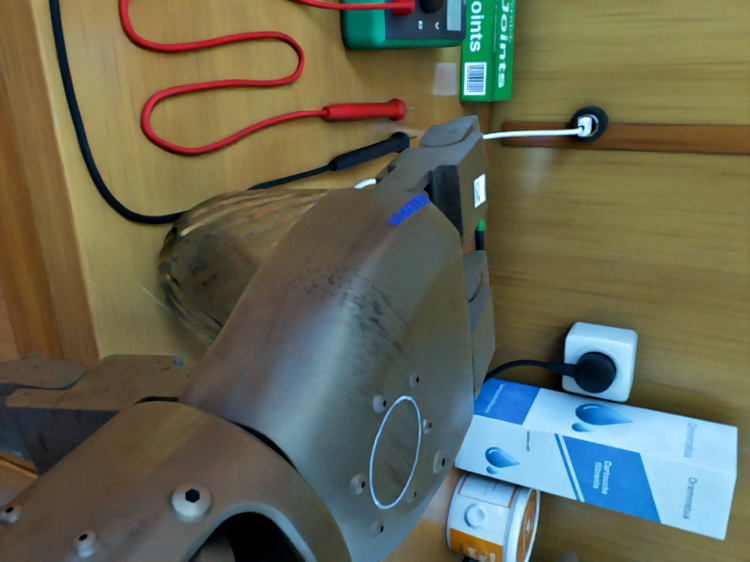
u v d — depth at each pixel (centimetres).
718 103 56.6
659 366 66.2
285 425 11.6
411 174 17.9
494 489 70.4
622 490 61.8
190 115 29.1
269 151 34.5
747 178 57.3
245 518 12.7
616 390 65.3
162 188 28.2
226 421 10.9
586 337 65.2
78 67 23.8
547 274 68.7
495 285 71.9
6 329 33.5
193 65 28.9
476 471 69.4
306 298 13.1
